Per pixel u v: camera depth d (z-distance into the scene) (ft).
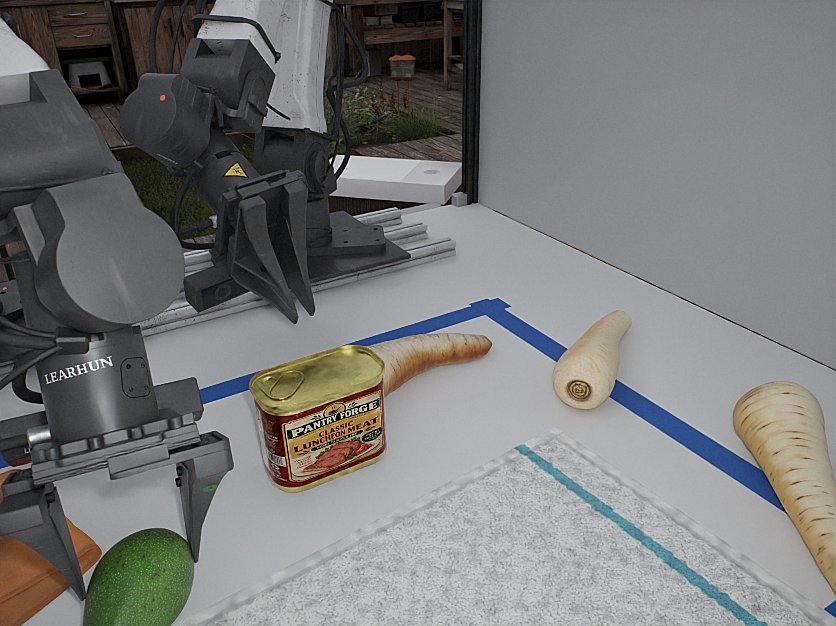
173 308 2.547
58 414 1.217
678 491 1.744
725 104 2.303
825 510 1.540
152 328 2.495
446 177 6.279
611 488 1.742
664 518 1.648
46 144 1.203
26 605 1.477
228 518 1.695
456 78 23.962
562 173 3.070
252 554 1.593
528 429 1.978
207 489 1.326
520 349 2.364
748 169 2.292
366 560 1.555
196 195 14.346
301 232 2.122
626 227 2.825
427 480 1.799
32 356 1.194
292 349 2.396
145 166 16.685
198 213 13.433
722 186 2.393
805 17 2.013
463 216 3.516
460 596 1.464
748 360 2.273
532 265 2.971
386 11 23.089
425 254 3.007
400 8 23.348
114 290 1.045
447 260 3.036
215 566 1.564
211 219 2.089
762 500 1.710
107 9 21.297
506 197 3.467
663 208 2.637
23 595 1.500
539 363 2.284
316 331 2.504
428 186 6.129
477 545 1.587
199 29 2.271
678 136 2.495
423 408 2.077
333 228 3.074
